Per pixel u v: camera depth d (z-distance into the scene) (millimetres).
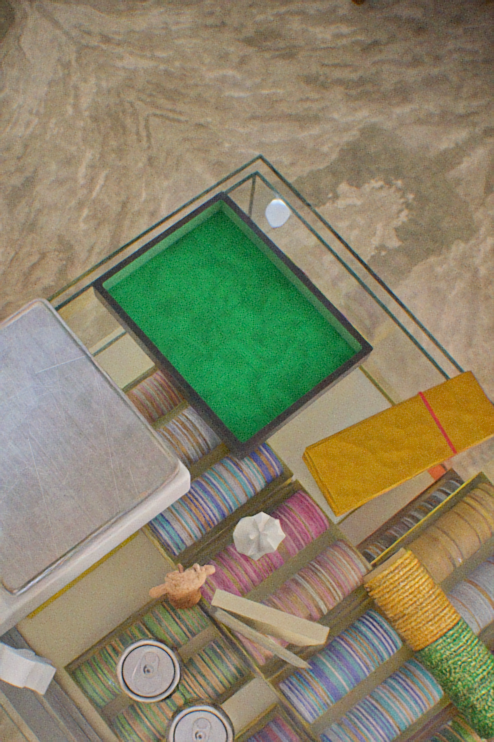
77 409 825
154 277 956
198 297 952
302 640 777
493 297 2011
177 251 964
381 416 903
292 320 949
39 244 2011
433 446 897
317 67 2143
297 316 950
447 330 1989
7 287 1985
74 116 2092
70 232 2019
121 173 2057
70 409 825
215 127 2093
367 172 2075
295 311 952
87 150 2070
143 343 912
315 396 907
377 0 2202
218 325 946
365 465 891
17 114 2091
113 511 805
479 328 1992
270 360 939
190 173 2061
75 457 815
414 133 2106
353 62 2150
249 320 948
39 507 804
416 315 1995
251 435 920
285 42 2159
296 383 934
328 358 941
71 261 2003
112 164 2063
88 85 2114
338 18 2183
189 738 754
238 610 722
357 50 2160
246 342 942
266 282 958
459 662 816
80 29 2155
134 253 934
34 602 829
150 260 960
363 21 2183
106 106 2100
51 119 2089
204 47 2148
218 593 725
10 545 795
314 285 931
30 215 2027
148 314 947
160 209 2038
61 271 1997
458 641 820
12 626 857
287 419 905
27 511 803
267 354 940
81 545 791
